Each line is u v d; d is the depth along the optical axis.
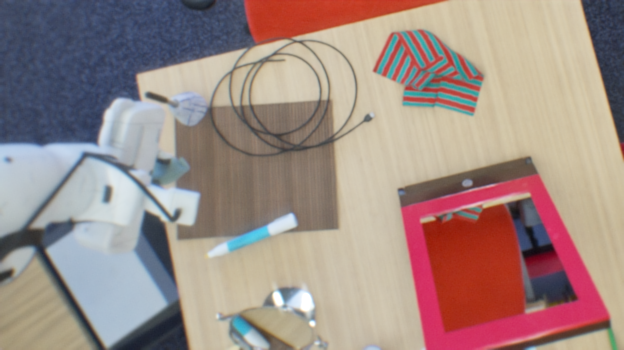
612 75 1.918
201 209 1.156
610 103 1.909
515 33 1.191
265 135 1.170
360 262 1.149
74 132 1.909
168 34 1.939
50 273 1.133
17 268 0.734
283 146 1.168
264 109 1.175
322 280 1.146
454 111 1.176
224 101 1.181
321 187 1.159
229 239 1.154
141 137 0.873
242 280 1.147
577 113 1.175
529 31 1.192
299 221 1.153
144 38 1.939
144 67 1.929
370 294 1.143
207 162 1.165
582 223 1.154
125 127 0.841
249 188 1.160
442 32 1.193
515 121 1.174
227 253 1.152
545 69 1.184
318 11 1.400
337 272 1.147
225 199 1.158
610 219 1.154
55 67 1.931
